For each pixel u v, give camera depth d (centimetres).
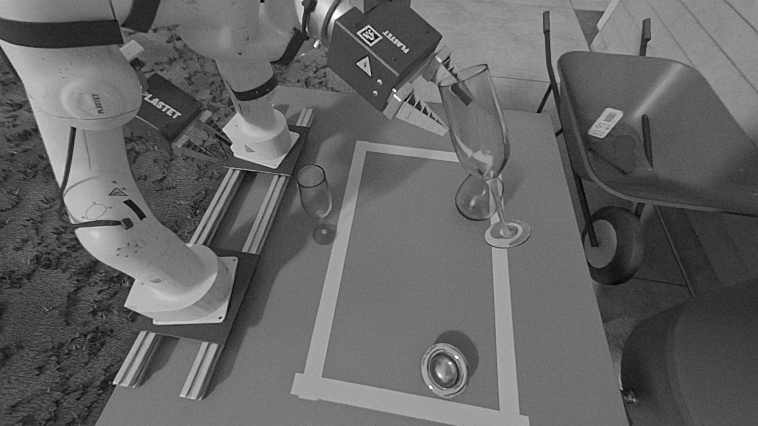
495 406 53.7
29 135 193.4
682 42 164.2
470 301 63.8
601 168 137.7
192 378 53.1
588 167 106.5
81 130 39.2
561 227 73.8
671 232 156.0
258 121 71.4
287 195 78.4
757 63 127.3
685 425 66.3
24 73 24.6
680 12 169.0
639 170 137.2
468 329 60.7
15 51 23.4
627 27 210.0
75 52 25.0
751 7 132.9
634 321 96.1
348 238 71.7
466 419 52.6
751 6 133.0
